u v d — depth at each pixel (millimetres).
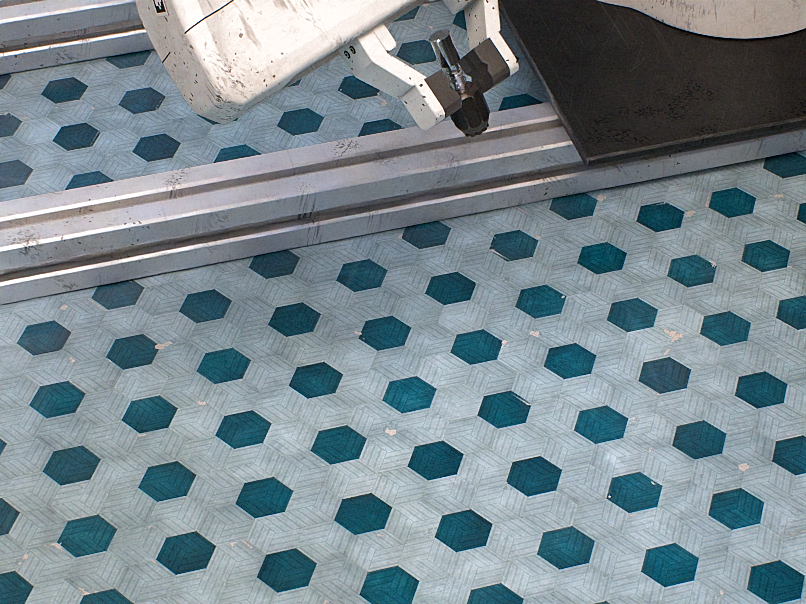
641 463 980
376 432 997
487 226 1112
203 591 924
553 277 1080
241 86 765
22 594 924
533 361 1033
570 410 1007
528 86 1206
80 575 932
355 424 1001
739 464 979
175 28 767
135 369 1031
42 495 968
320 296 1071
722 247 1097
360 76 812
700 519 954
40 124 1183
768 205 1123
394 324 1054
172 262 1080
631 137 1095
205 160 1157
